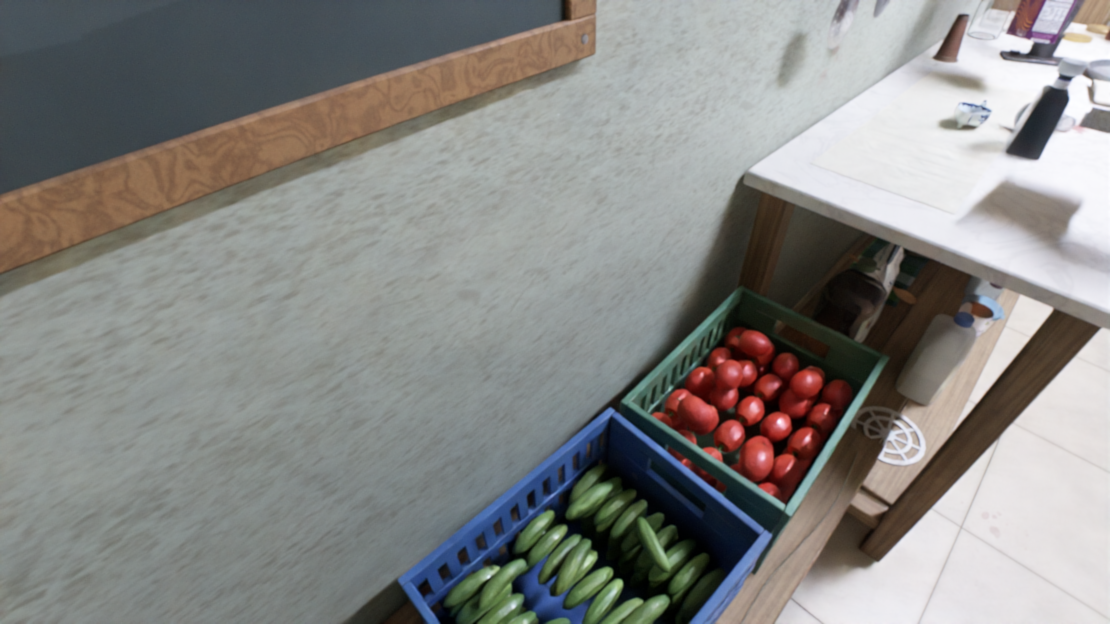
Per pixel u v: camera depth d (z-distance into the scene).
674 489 0.830
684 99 0.747
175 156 0.330
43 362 0.342
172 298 0.384
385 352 0.566
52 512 0.391
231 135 0.347
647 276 0.929
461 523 0.871
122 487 0.422
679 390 0.977
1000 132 1.114
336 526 0.644
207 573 0.530
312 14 0.354
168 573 0.495
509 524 0.793
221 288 0.407
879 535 1.253
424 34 0.419
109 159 0.311
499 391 0.764
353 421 0.580
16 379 0.335
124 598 0.472
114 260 0.345
